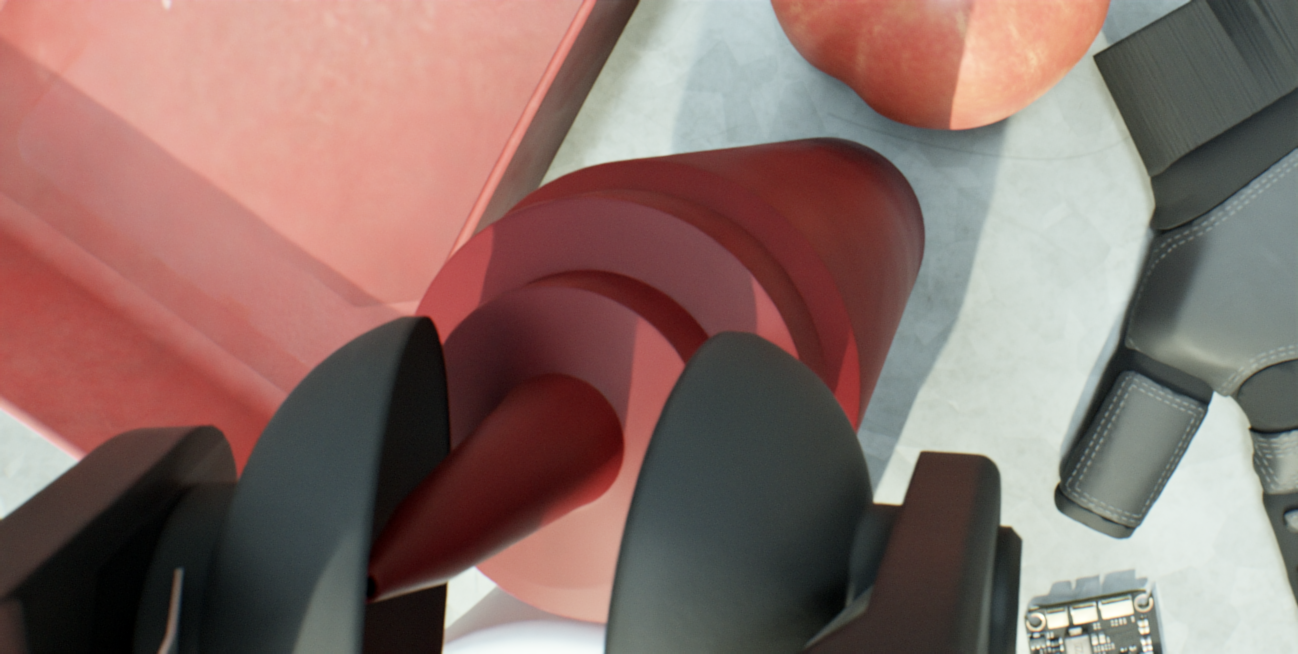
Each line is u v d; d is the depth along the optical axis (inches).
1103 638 9.72
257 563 2.14
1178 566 9.93
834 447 2.80
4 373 8.87
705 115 10.72
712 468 2.43
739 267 3.98
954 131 10.61
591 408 3.46
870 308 5.22
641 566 2.21
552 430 3.20
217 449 2.78
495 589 6.79
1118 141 10.53
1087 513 9.46
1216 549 9.94
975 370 10.28
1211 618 9.85
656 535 2.26
